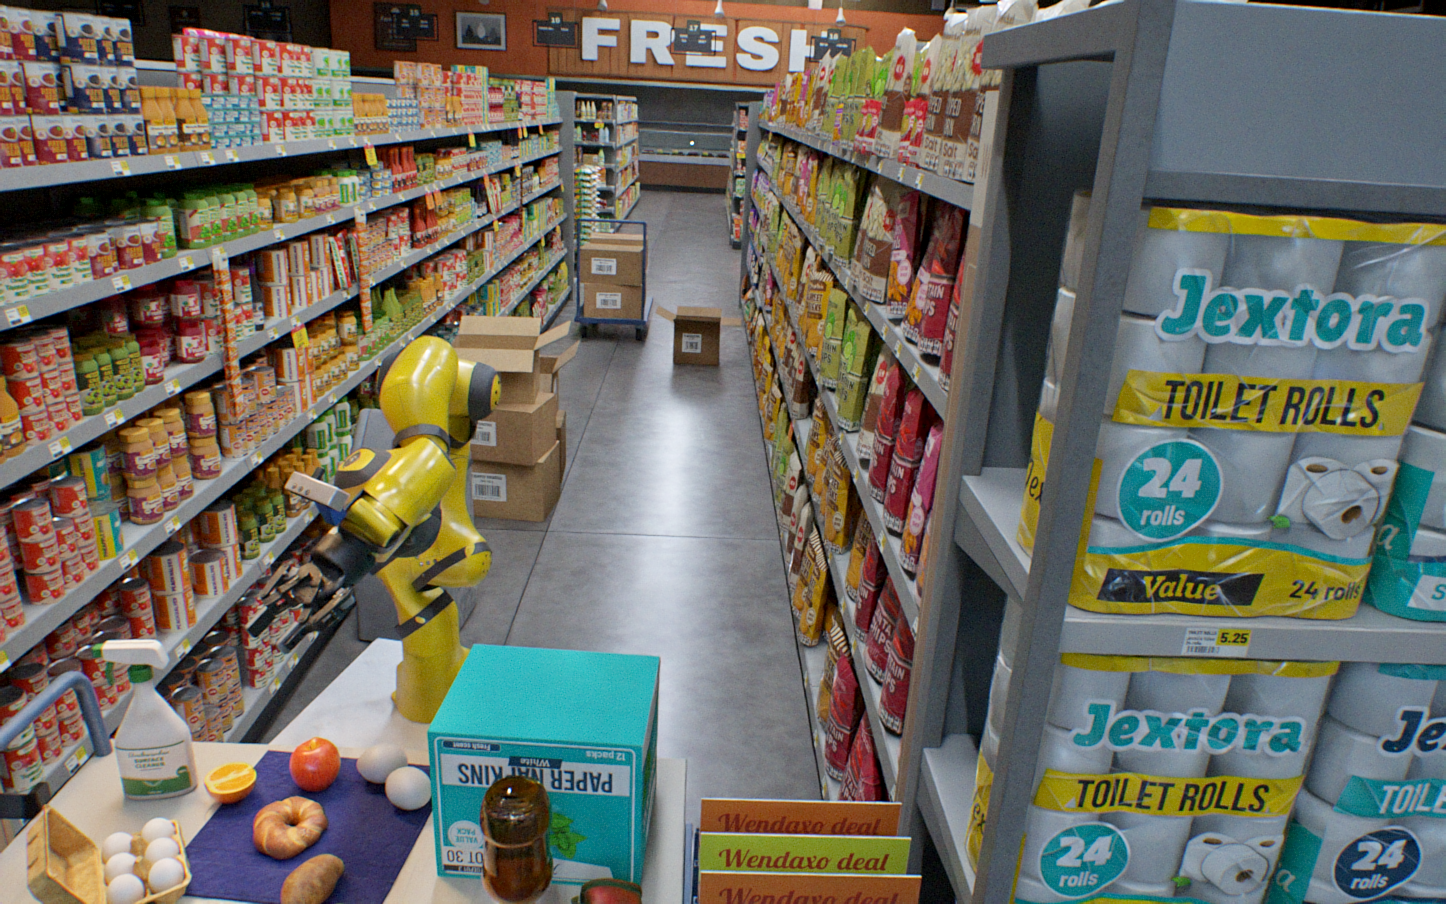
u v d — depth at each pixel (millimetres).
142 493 2486
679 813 1605
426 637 1897
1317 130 850
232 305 2874
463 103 5673
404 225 4648
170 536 2812
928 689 1489
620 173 15968
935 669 1474
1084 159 1268
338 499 1264
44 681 2096
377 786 1619
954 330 1957
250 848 1470
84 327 2507
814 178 4544
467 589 3843
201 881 1403
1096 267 842
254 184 3437
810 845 1400
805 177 5105
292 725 1914
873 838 1399
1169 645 999
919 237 2577
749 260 9250
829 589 3579
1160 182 855
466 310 6103
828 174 4164
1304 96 840
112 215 2556
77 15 2179
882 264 2854
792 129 5632
